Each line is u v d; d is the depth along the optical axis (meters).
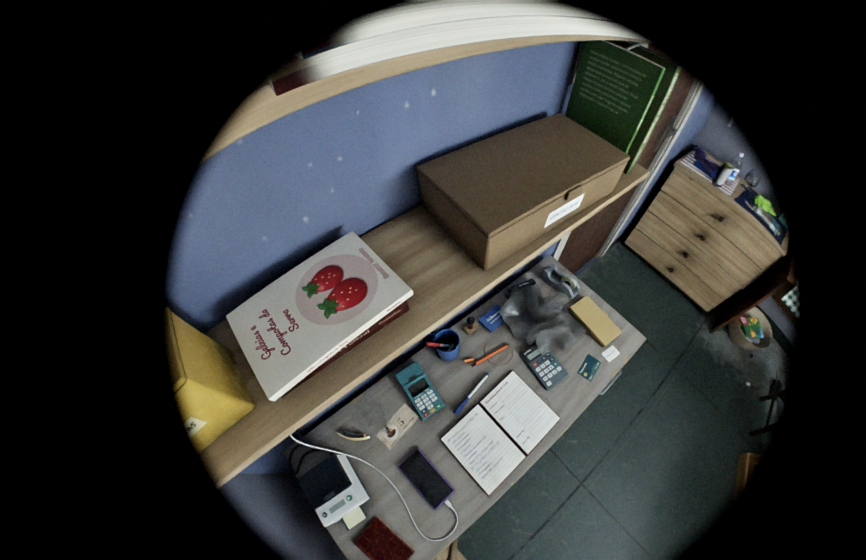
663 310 1.941
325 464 0.663
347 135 0.327
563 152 0.456
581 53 0.461
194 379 0.226
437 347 0.907
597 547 1.251
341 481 0.648
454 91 0.379
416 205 0.499
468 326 0.949
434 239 0.457
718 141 1.520
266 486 0.784
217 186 0.257
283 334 0.321
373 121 0.336
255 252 0.347
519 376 0.904
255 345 0.312
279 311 0.335
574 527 1.298
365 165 0.375
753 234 1.354
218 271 0.324
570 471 1.429
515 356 0.935
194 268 0.294
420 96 0.352
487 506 0.725
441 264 0.434
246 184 0.282
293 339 0.319
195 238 0.273
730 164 1.297
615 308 1.926
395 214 0.480
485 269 0.427
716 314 1.953
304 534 0.775
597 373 0.921
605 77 0.449
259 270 0.370
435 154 0.444
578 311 1.004
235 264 0.336
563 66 0.473
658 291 2.018
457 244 0.455
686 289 1.919
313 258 0.377
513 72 0.417
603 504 1.353
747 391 1.670
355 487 0.669
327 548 0.823
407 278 0.418
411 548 0.659
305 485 0.635
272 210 0.327
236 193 0.280
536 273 1.104
